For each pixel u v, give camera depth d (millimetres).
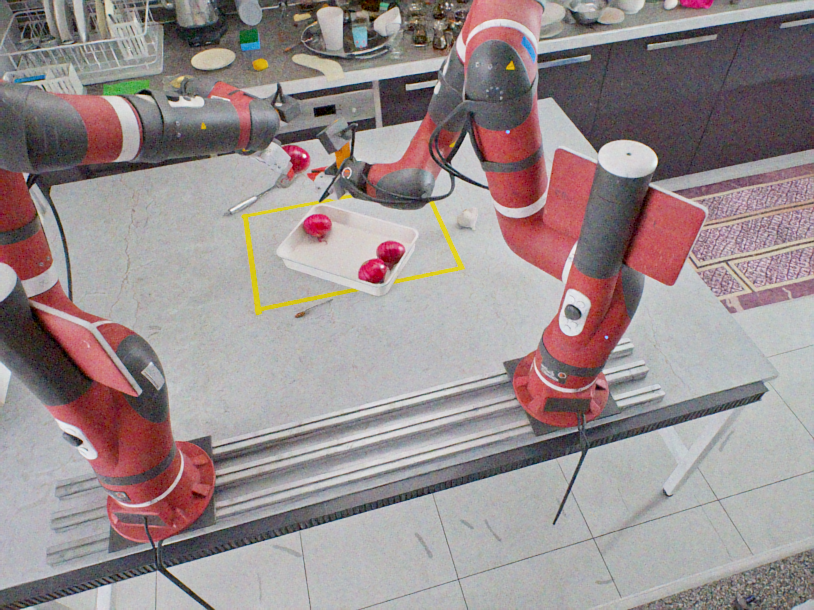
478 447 1217
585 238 927
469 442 1220
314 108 2044
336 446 1222
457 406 1306
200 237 1696
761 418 2077
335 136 1170
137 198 1821
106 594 1545
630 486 1926
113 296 1552
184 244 1678
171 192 1837
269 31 2171
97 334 721
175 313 1507
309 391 1342
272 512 1159
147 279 1590
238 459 1236
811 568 902
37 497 1192
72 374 813
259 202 1793
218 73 1972
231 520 1151
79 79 1961
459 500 1910
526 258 1140
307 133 2109
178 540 1131
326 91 2009
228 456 1234
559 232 1069
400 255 1549
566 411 1231
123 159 815
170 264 1626
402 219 1725
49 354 769
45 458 1248
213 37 2097
